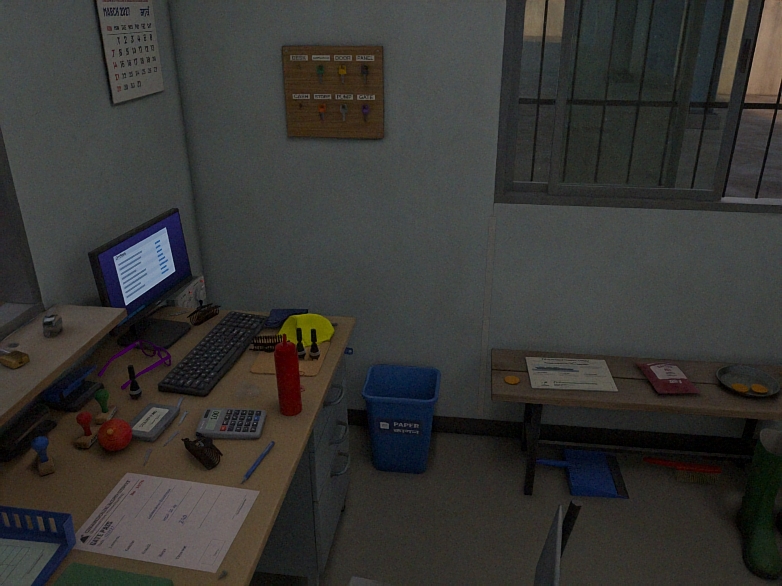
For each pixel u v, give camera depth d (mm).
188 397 1601
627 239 2254
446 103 2150
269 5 2100
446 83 2124
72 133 1672
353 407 2710
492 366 2332
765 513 2064
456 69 2101
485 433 2667
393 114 2189
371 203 2331
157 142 2123
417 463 2427
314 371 1705
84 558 1131
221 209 2422
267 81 2202
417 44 2086
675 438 2551
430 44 2081
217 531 1191
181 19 2156
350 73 2134
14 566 1108
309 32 2117
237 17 2129
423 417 2316
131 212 1985
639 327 2383
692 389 2145
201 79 2231
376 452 2432
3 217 1473
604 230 2252
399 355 2575
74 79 1667
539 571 1226
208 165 2358
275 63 2174
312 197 2353
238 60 2187
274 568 1894
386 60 2120
